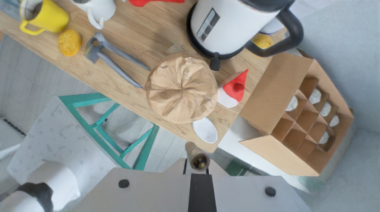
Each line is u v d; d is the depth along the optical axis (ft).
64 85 3.718
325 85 1.486
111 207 0.170
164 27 1.100
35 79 3.530
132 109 1.219
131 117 4.172
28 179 0.905
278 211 0.166
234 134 1.946
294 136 1.777
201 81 0.903
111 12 0.975
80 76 1.103
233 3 0.527
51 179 1.018
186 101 0.911
